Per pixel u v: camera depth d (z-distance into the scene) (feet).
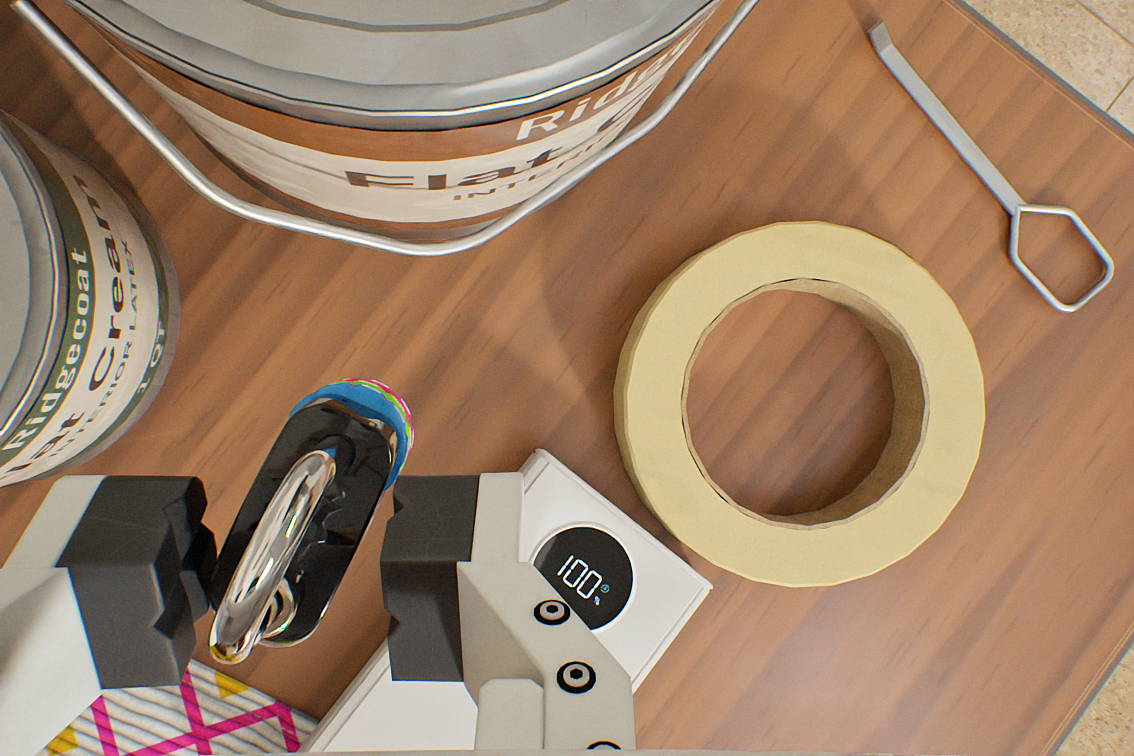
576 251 1.290
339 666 1.263
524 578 0.400
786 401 1.317
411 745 1.187
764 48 1.312
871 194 1.327
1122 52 3.789
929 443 1.253
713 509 1.228
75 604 0.416
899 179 1.330
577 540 1.214
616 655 1.218
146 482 0.446
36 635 0.405
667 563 1.228
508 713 0.349
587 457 1.292
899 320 1.249
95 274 0.951
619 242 1.295
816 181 1.320
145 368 1.153
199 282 1.245
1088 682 1.356
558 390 1.288
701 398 1.306
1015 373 1.346
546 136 0.818
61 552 0.415
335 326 1.261
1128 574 1.361
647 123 0.947
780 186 1.315
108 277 0.987
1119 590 1.360
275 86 0.643
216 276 1.247
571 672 0.359
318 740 1.179
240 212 0.825
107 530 0.424
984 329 1.342
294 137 0.774
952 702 1.339
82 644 0.424
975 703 1.342
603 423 1.294
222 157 1.224
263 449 1.253
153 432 1.241
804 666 1.320
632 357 1.219
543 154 0.899
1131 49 3.793
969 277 1.340
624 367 1.245
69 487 0.443
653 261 1.299
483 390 1.279
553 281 1.287
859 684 1.327
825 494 1.322
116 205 1.106
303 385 1.257
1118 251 1.358
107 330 0.990
